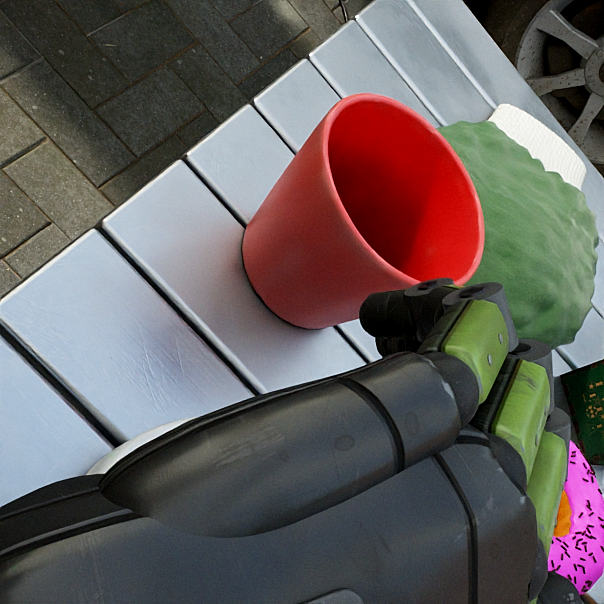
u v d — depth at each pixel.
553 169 0.629
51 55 1.346
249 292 0.444
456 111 0.641
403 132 0.437
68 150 1.293
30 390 0.350
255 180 0.479
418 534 0.137
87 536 0.119
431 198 0.450
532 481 0.179
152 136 1.408
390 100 0.422
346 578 0.131
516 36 1.884
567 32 1.854
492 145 0.600
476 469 0.146
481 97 0.671
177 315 0.410
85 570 0.116
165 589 0.119
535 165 0.618
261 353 0.433
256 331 0.436
